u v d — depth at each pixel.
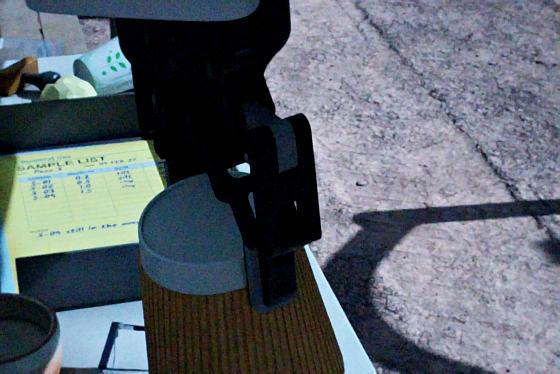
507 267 2.500
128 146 1.290
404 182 2.853
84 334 0.980
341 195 2.793
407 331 2.287
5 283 1.042
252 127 0.482
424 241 2.598
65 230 1.123
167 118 0.536
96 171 1.236
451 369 2.177
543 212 2.717
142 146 1.290
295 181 0.478
